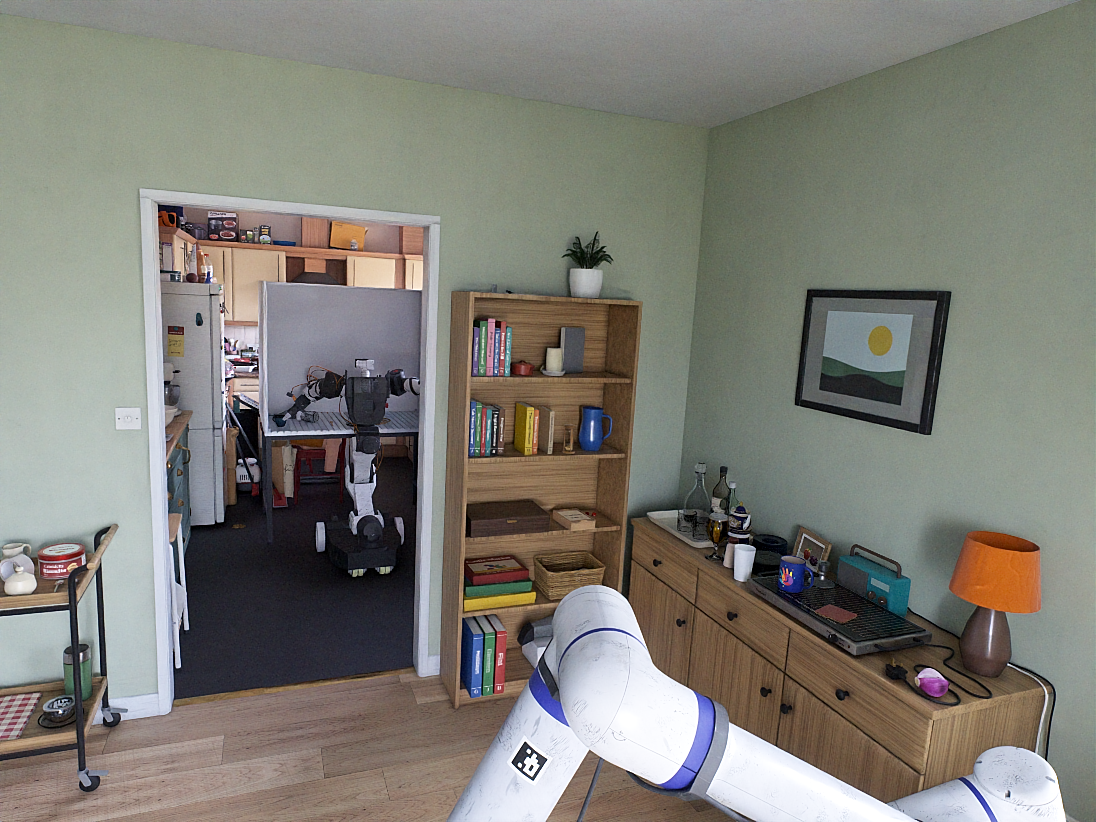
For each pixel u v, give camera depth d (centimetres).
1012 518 205.4
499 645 304.1
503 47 245.9
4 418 258.8
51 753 267.7
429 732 292.9
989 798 98.8
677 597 289.9
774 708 234.8
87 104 251.9
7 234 249.9
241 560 462.9
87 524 274.4
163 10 228.8
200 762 267.1
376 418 451.2
